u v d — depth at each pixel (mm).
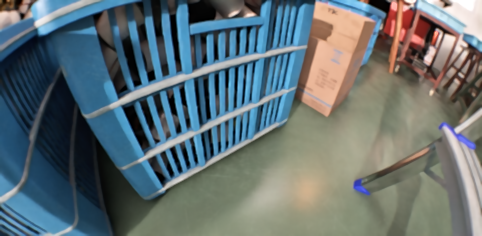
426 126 540
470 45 585
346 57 393
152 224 279
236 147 387
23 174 88
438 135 504
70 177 194
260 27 242
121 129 190
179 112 244
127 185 328
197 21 215
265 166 388
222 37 215
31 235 112
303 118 511
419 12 609
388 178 281
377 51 1274
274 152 417
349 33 510
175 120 274
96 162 327
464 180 100
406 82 856
